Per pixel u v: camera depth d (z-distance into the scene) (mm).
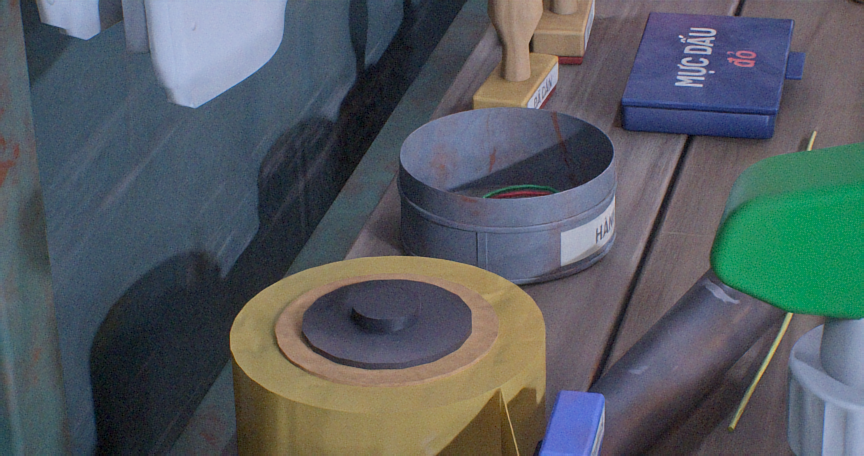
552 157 1019
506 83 1088
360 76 1223
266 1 689
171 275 973
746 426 853
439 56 1231
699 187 1028
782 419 856
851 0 1217
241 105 1040
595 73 1142
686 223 997
